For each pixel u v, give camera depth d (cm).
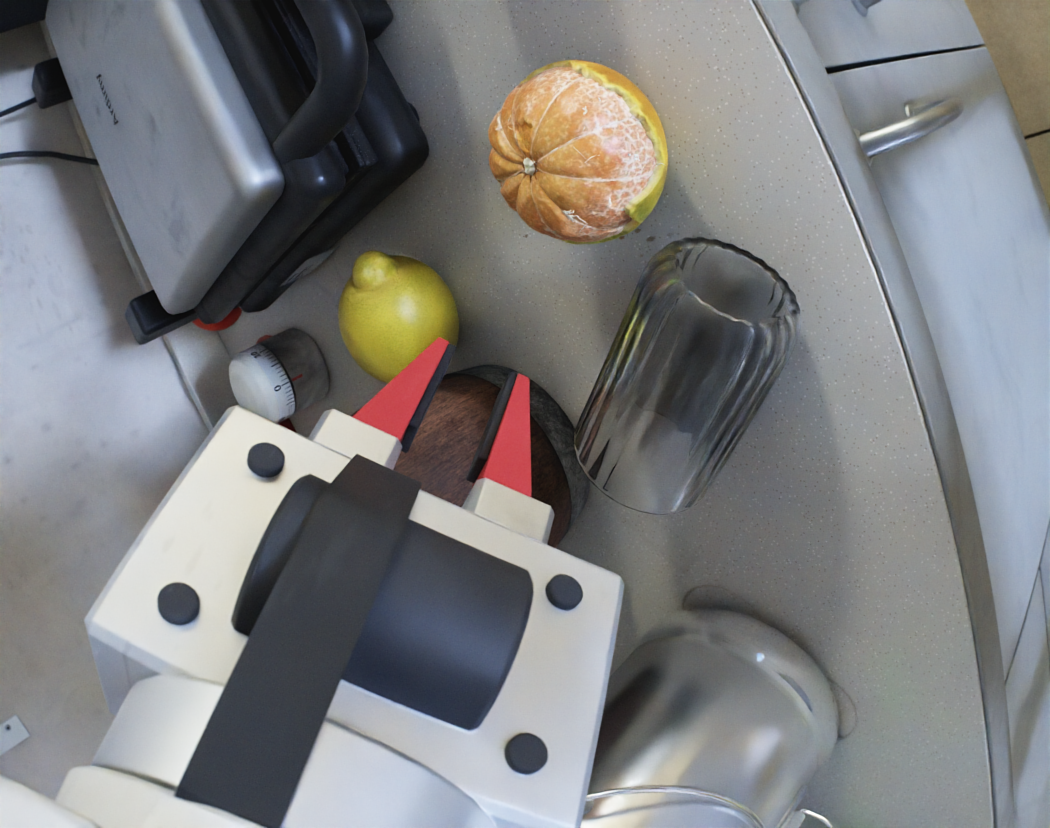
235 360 54.1
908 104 39.6
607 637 11.6
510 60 32.2
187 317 51.5
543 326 39.0
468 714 9.5
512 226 37.2
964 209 44.2
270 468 11.3
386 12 32.8
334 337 54.1
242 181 31.1
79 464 61.4
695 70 26.5
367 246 46.3
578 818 9.4
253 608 9.2
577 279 35.9
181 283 40.7
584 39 29.1
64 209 62.7
